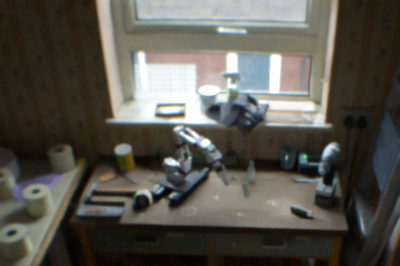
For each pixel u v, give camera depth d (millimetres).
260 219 2230
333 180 2294
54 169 2457
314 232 2202
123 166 2469
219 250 2321
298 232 2204
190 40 2393
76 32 2173
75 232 2948
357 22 2124
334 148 2198
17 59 2254
